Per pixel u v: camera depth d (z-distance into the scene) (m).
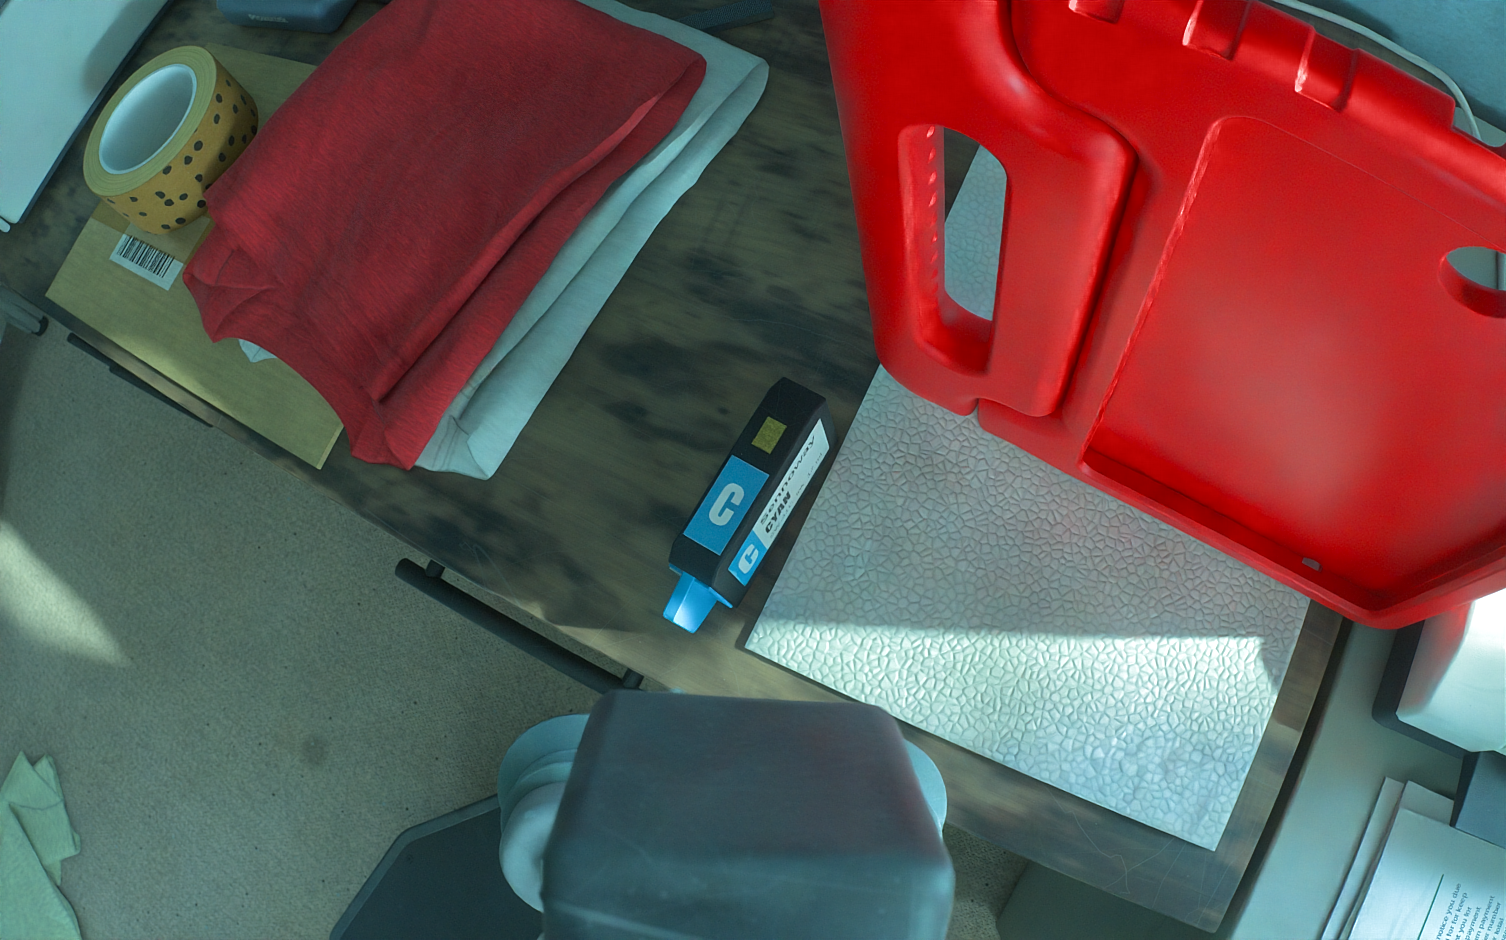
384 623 1.237
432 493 0.449
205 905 1.161
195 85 0.503
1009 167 0.221
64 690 1.308
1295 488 0.308
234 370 0.491
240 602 1.289
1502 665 0.289
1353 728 0.359
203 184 0.517
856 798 0.080
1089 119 0.196
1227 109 0.161
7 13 0.488
